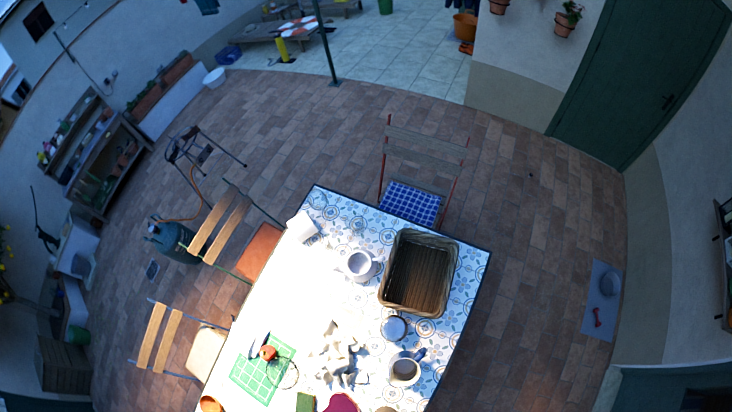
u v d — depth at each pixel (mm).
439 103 2363
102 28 1310
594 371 1164
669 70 773
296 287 970
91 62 1428
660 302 905
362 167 2100
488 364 1356
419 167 2047
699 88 617
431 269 947
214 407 742
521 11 1244
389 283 947
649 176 1364
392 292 922
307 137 2322
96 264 1914
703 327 442
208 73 3136
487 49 1678
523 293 1526
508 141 2089
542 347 1340
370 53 2912
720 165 505
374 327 879
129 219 2203
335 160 2159
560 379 1209
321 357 826
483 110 2261
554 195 1812
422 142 1166
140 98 2389
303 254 1030
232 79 3106
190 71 2818
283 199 2042
